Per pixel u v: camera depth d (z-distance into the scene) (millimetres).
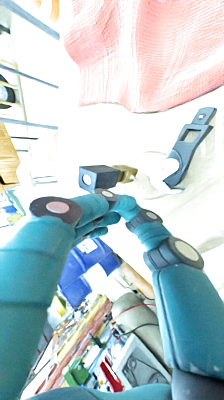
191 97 107
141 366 1342
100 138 197
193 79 97
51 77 1244
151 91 121
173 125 128
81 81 169
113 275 2639
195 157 128
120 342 1551
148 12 94
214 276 176
